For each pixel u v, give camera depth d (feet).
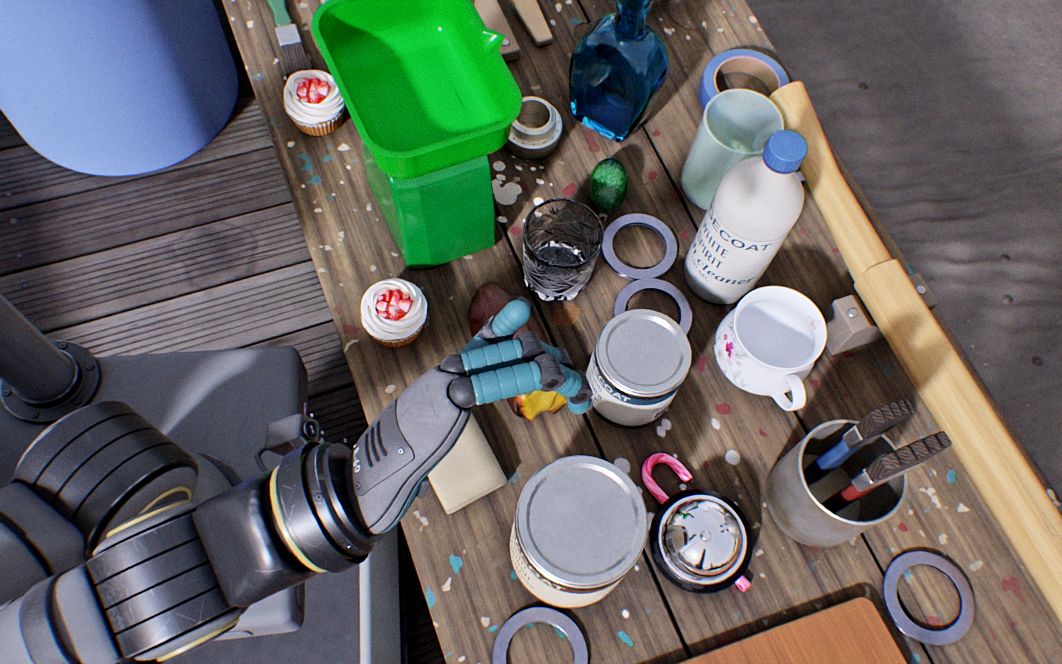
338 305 3.086
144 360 3.111
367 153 3.022
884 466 2.289
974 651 2.783
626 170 3.425
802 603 2.797
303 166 3.308
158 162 6.216
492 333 1.473
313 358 5.794
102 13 5.066
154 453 2.331
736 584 2.790
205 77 6.022
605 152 3.452
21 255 5.926
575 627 2.691
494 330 1.471
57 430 2.292
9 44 5.103
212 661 4.259
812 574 2.837
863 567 2.860
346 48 2.759
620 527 2.448
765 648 2.687
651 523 2.813
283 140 3.348
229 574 1.442
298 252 6.106
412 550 2.762
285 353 3.163
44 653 1.440
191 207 6.181
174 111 5.941
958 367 2.845
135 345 5.734
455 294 3.141
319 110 3.257
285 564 1.411
